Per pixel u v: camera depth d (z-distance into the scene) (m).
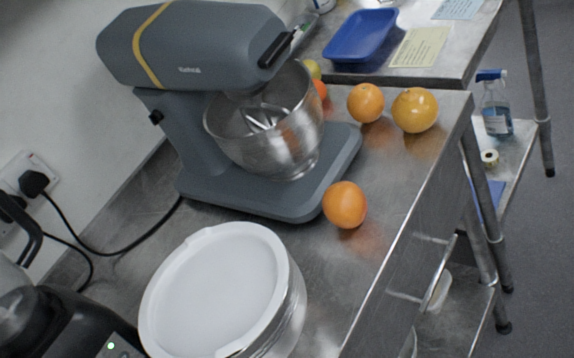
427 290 0.977
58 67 1.114
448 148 1.052
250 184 1.108
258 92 0.955
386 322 0.943
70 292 0.927
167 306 0.871
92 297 1.126
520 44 2.553
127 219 1.263
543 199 1.934
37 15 1.069
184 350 0.798
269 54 0.861
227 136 1.091
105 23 1.183
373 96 1.109
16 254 1.092
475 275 1.532
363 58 1.293
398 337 0.987
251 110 1.132
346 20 1.438
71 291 0.946
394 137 1.104
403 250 0.953
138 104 1.272
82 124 1.169
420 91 1.050
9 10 1.028
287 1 1.635
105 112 1.208
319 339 0.854
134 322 1.032
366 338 0.894
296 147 0.972
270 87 1.119
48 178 1.070
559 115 2.168
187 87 0.967
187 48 0.890
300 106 0.944
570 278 1.702
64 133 1.140
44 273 1.142
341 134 1.105
